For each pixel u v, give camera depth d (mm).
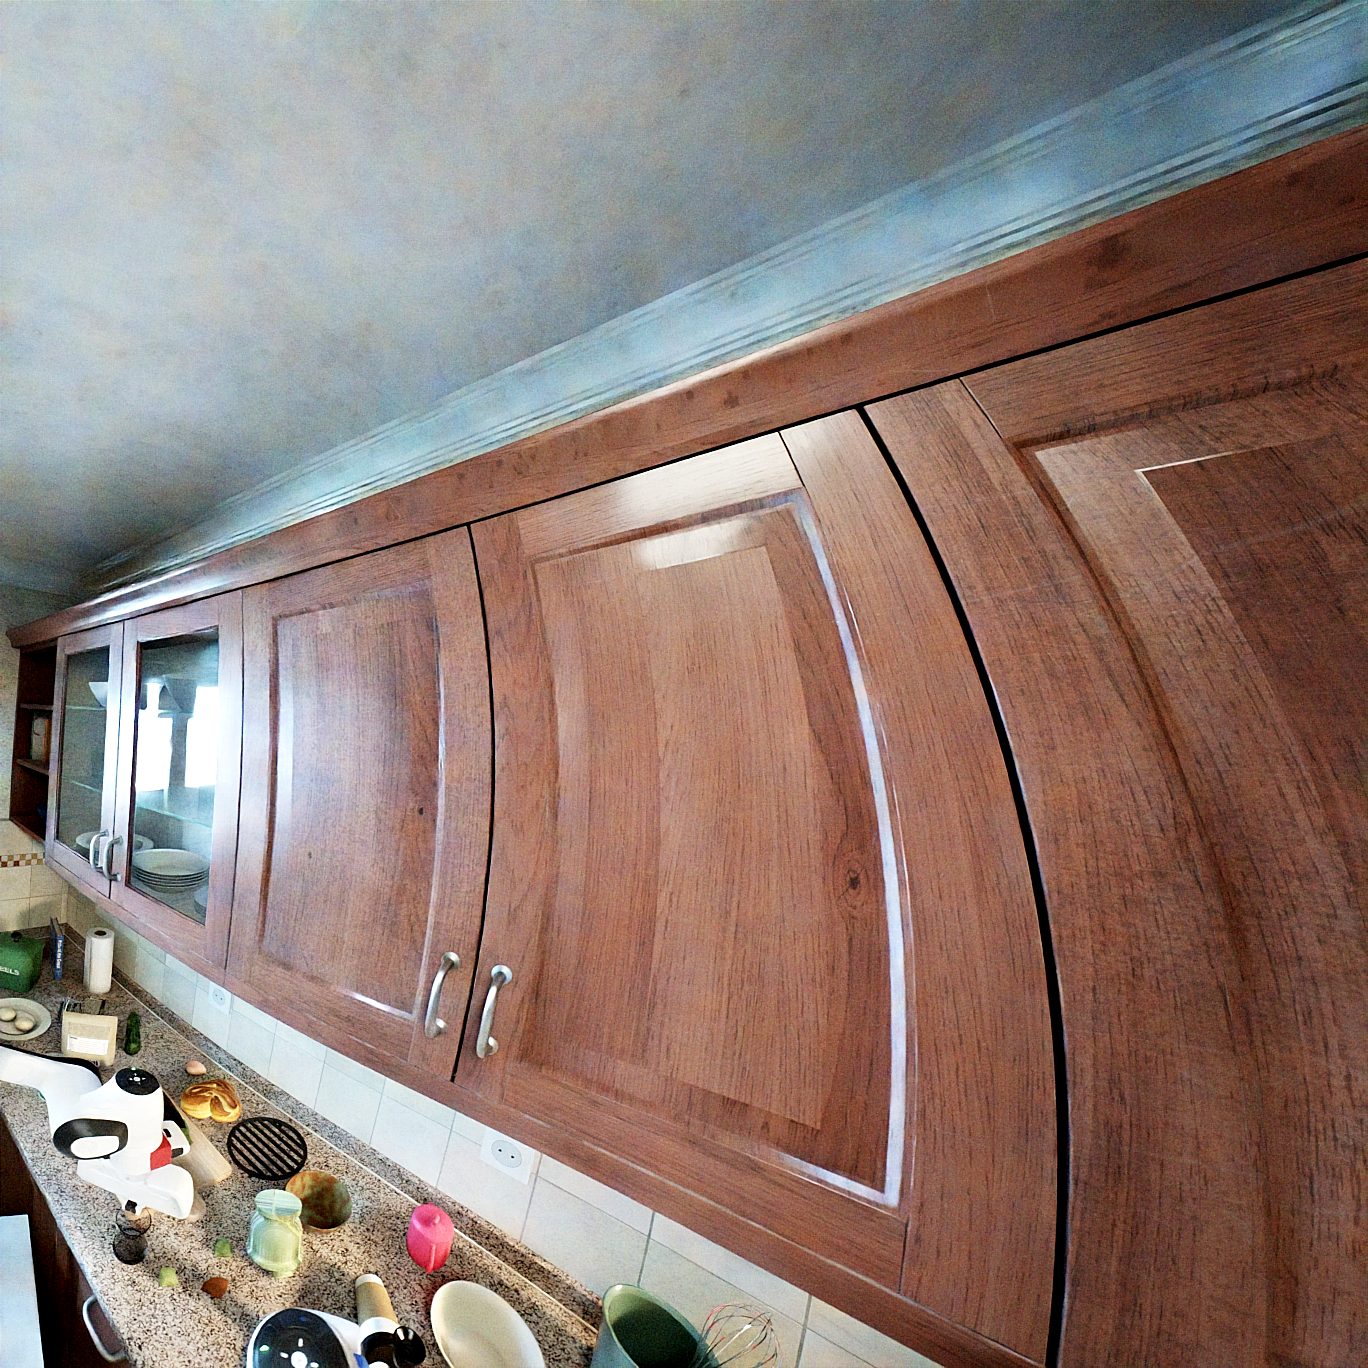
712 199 198
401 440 807
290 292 548
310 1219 376
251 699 744
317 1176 443
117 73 286
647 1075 151
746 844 157
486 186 311
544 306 434
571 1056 208
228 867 700
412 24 189
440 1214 297
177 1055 908
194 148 362
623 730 273
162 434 951
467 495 452
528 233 343
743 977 127
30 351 720
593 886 257
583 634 326
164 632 996
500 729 390
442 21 178
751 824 158
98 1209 437
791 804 137
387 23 194
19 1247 413
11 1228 452
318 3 195
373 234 424
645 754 250
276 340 647
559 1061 215
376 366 659
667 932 186
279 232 455
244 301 579
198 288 567
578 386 498
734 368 177
